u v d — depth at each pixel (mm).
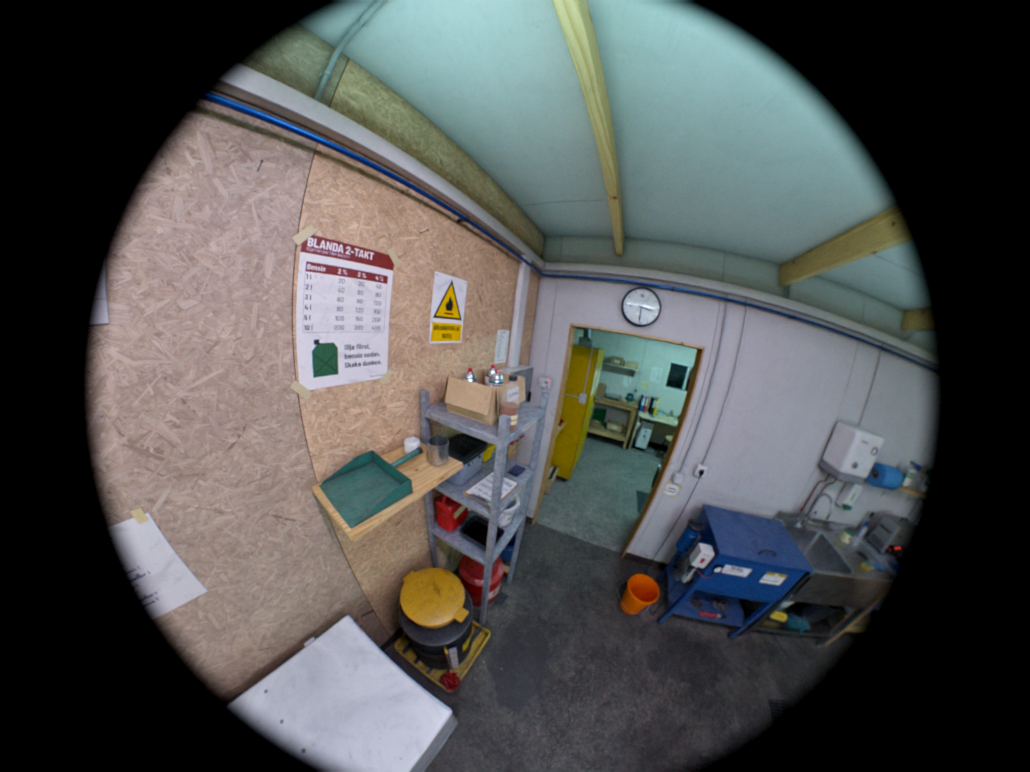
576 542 2004
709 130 360
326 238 438
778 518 1075
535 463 1191
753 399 1151
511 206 1131
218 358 289
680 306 1300
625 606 1262
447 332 972
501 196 1026
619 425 4424
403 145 498
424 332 858
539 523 2238
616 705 636
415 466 755
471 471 1124
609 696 695
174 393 212
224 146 150
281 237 342
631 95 346
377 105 362
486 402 819
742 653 712
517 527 1210
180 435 225
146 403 161
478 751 422
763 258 925
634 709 593
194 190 146
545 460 1998
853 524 705
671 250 1242
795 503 1014
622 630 1123
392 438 822
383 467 691
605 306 1541
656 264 1313
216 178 170
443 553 1316
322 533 574
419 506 1032
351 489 569
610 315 1537
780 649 607
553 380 1832
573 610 1313
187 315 214
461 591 832
